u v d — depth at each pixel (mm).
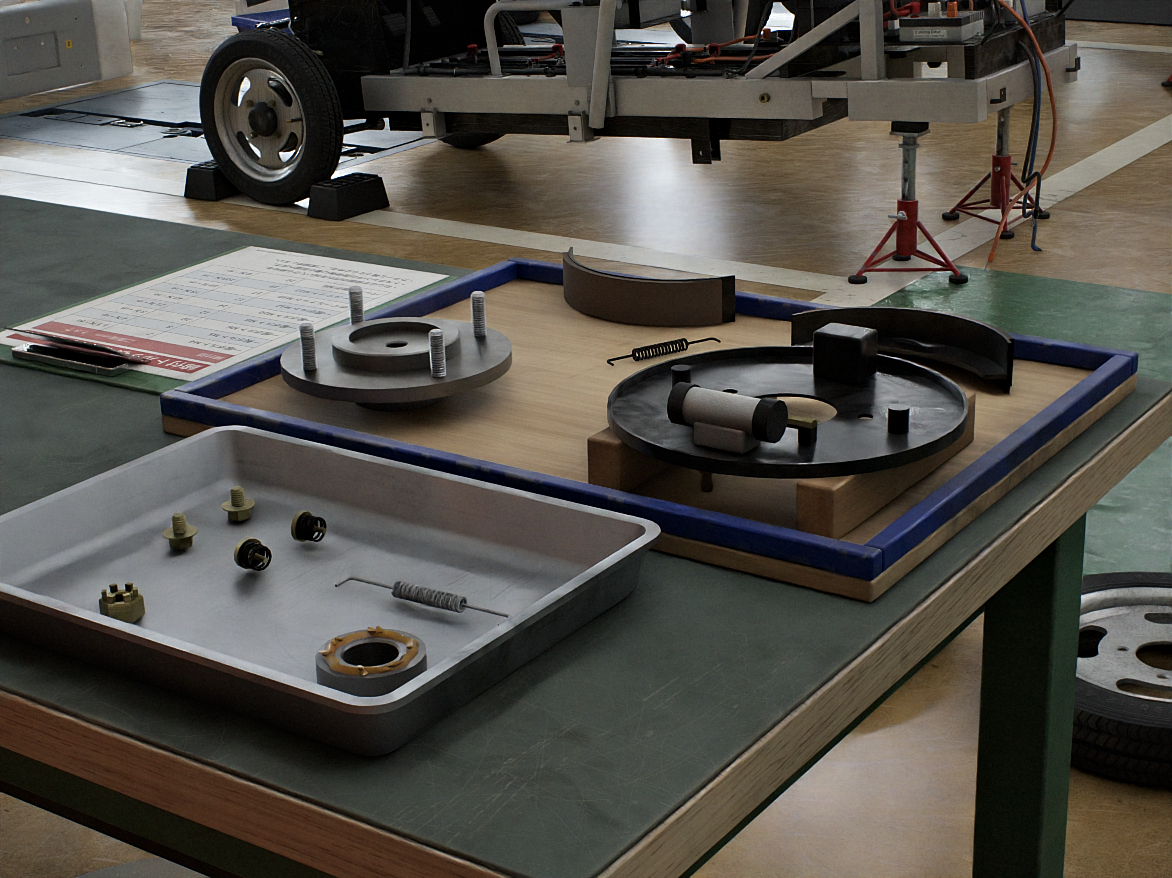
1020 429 1129
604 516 1002
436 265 1607
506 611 975
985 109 4264
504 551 1039
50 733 906
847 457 1040
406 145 6008
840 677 911
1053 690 1296
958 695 2569
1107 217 4922
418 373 1208
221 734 869
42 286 1582
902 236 4430
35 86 7040
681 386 1064
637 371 1167
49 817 2346
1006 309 4195
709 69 4788
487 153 5867
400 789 819
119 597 981
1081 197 5128
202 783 851
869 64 4351
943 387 1142
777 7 8571
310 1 5261
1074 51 4651
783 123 4577
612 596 969
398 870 795
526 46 5535
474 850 774
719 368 1187
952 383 1130
